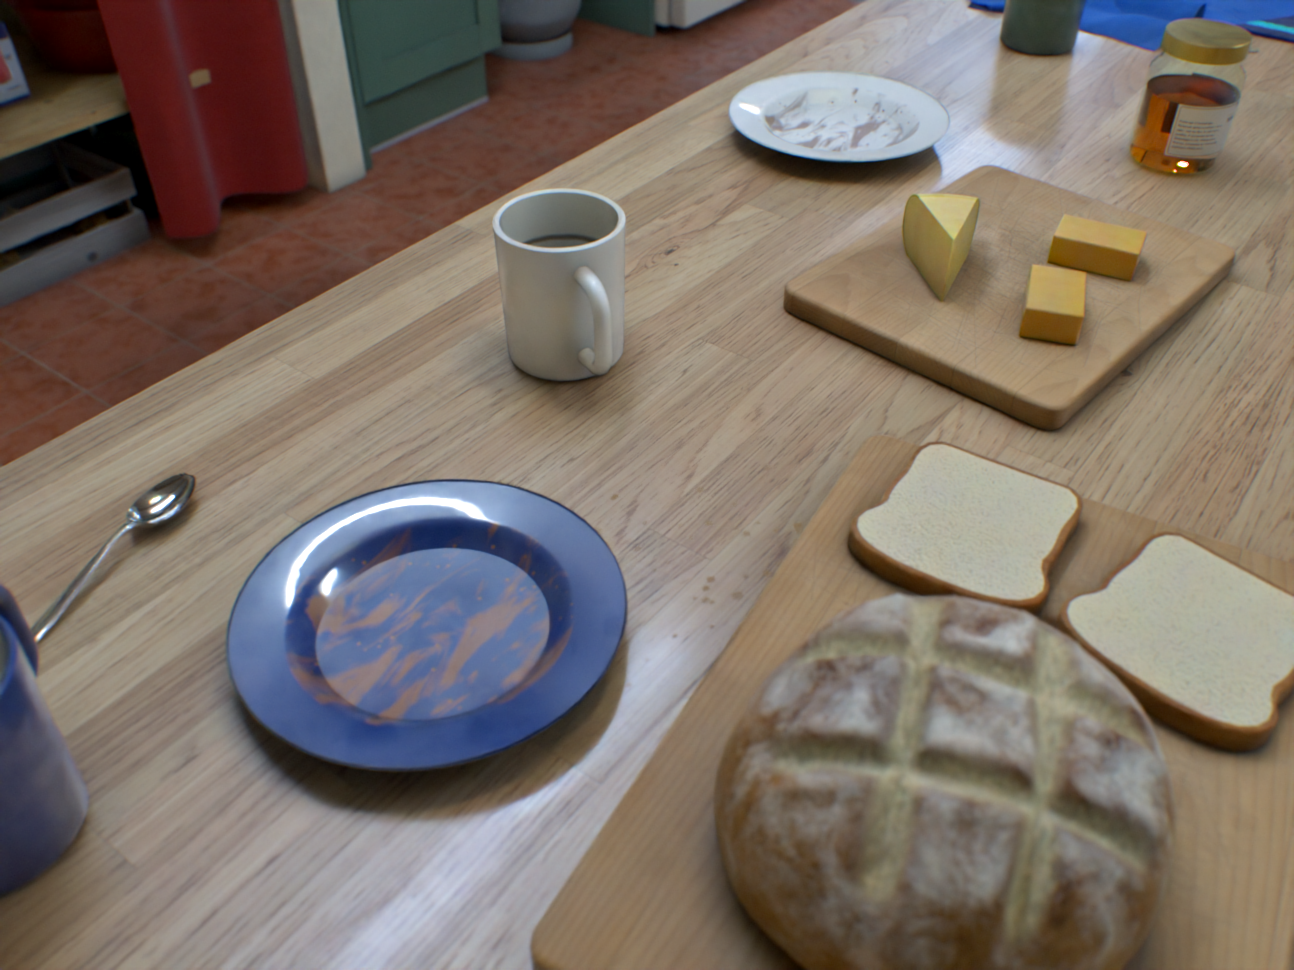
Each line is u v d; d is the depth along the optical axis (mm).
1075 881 374
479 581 596
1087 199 891
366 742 504
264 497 653
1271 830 467
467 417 710
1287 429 703
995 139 1016
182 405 719
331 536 603
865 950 384
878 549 572
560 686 527
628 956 426
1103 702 423
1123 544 594
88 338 2155
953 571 560
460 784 509
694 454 683
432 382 738
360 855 482
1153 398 727
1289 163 982
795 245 872
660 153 993
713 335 779
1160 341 775
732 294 819
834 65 1146
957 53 1171
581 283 676
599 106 2970
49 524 636
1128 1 1244
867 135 1010
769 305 808
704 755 494
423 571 602
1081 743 399
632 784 484
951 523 586
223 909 464
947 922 373
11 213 2369
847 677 421
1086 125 1039
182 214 2294
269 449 686
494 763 517
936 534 580
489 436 696
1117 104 1075
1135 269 808
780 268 847
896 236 846
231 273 2335
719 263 852
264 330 783
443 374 744
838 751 405
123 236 2385
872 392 731
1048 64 1150
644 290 823
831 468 674
